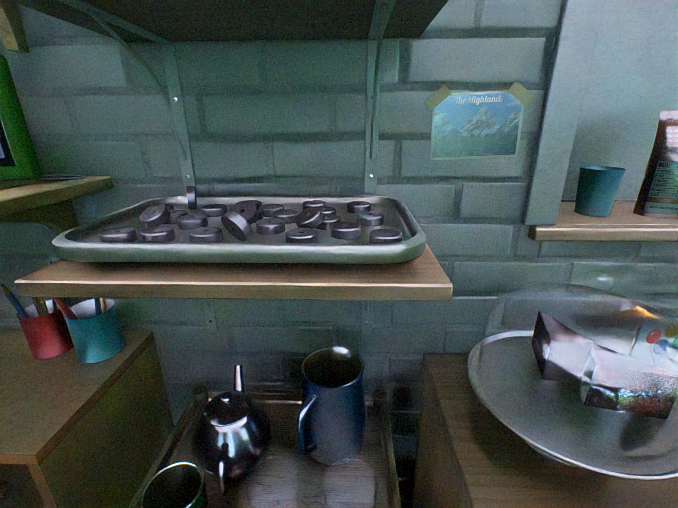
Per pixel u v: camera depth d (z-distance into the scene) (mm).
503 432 543
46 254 695
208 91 578
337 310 713
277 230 440
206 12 408
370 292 361
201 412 727
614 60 704
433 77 558
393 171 612
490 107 567
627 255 649
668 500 444
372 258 359
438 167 605
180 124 593
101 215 659
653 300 680
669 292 673
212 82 571
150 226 470
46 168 631
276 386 788
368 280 367
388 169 609
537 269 666
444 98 564
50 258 698
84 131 606
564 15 509
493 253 657
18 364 646
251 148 608
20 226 674
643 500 444
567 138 567
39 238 681
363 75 560
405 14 422
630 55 700
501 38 536
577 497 448
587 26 512
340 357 656
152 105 587
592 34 516
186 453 637
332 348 653
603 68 710
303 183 626
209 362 772
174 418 836
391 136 593
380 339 734
